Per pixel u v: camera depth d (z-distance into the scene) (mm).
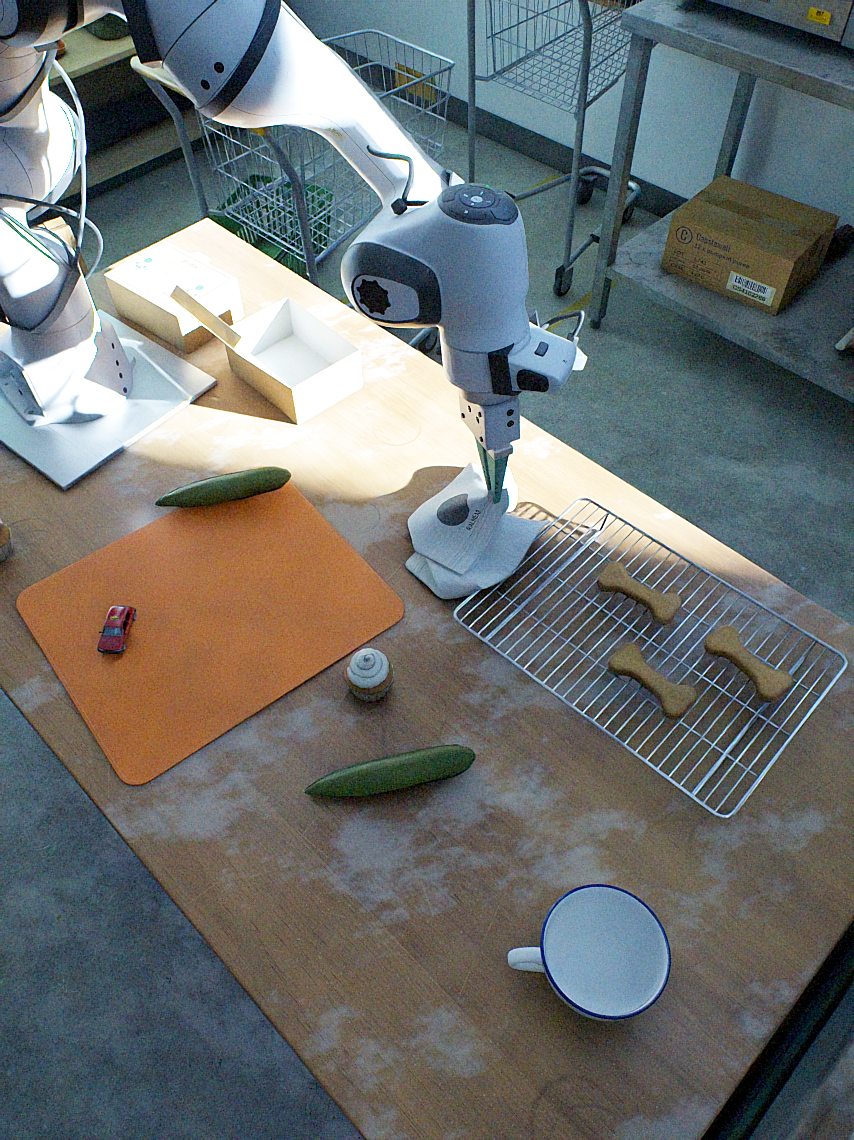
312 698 996
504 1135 740
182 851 893
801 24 1932
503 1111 751
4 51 864
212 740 965
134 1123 1528
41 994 1657
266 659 1026
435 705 987
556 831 897
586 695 990
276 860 885
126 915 1740
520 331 853
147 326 1395
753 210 2472
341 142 877
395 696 995
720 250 2444
